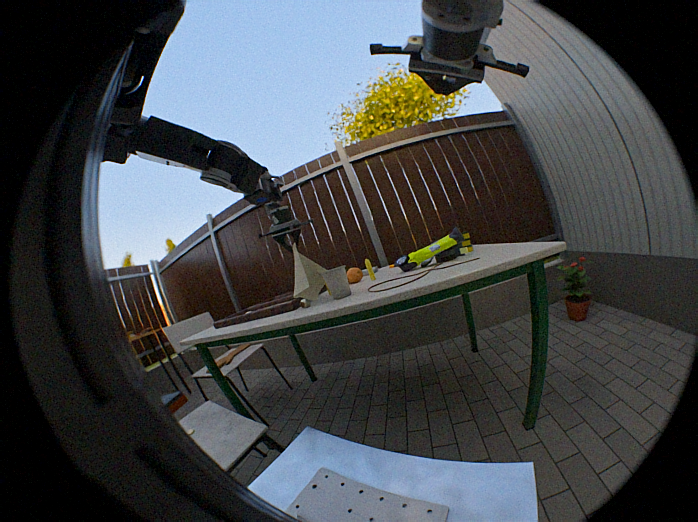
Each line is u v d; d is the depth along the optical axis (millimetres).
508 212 1096
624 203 423
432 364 1066
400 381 1009
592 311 734
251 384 1391
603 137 371
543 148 826
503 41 454
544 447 302
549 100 538
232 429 376
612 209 514
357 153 1223
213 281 1684
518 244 427
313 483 189
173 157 174
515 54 475
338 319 451
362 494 160
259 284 1569
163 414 52
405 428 654
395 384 996
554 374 553
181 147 175
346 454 251
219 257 1566
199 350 590
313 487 183
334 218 1344
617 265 569
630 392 226
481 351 990
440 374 944
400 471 193
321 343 1477
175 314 1964
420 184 1189
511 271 355
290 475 213
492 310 1181
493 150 1024
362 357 1431
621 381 288
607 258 637
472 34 56
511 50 471
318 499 158
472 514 92
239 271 1589
